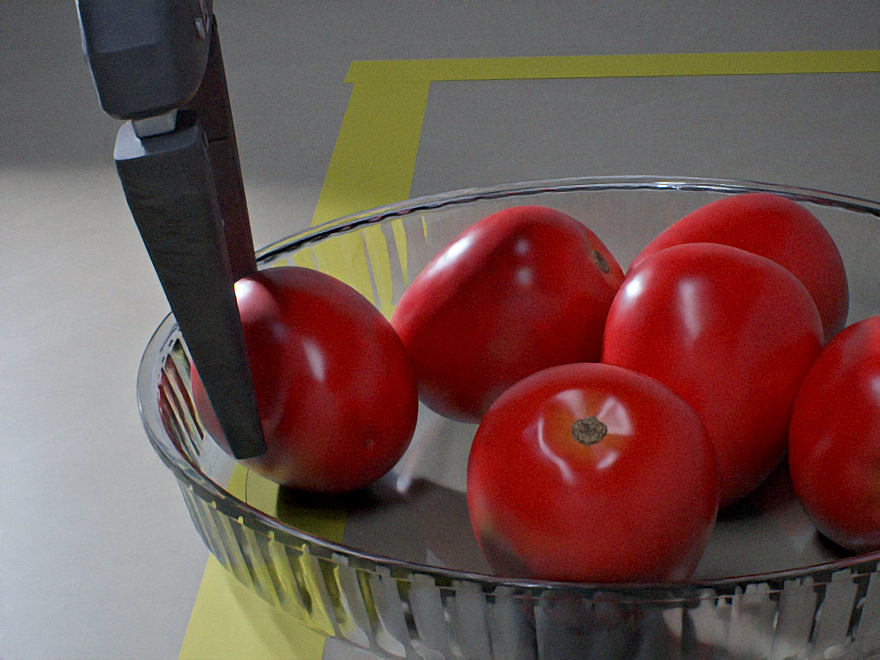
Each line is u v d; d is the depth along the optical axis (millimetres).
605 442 461
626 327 545
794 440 524
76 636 524
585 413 466
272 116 932
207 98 582
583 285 582
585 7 1085
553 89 949
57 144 909
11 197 845
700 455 467
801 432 520
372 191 829
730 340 533
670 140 872
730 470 538
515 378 585
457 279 588
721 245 553
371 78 979
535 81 963
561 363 582
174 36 484
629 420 463
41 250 786
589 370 476
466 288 586
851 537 516
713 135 876
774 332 538
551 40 1028
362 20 1082
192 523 577
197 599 538
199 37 502
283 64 1011
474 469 475
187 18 493
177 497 592
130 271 761
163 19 484
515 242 584
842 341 529
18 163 887
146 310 725
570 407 467
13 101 975
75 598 542
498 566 479
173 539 569
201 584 545
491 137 888
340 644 515
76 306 731
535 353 581
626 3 1089
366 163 863
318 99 953
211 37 577
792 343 540
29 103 971
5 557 564
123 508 587
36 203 837
